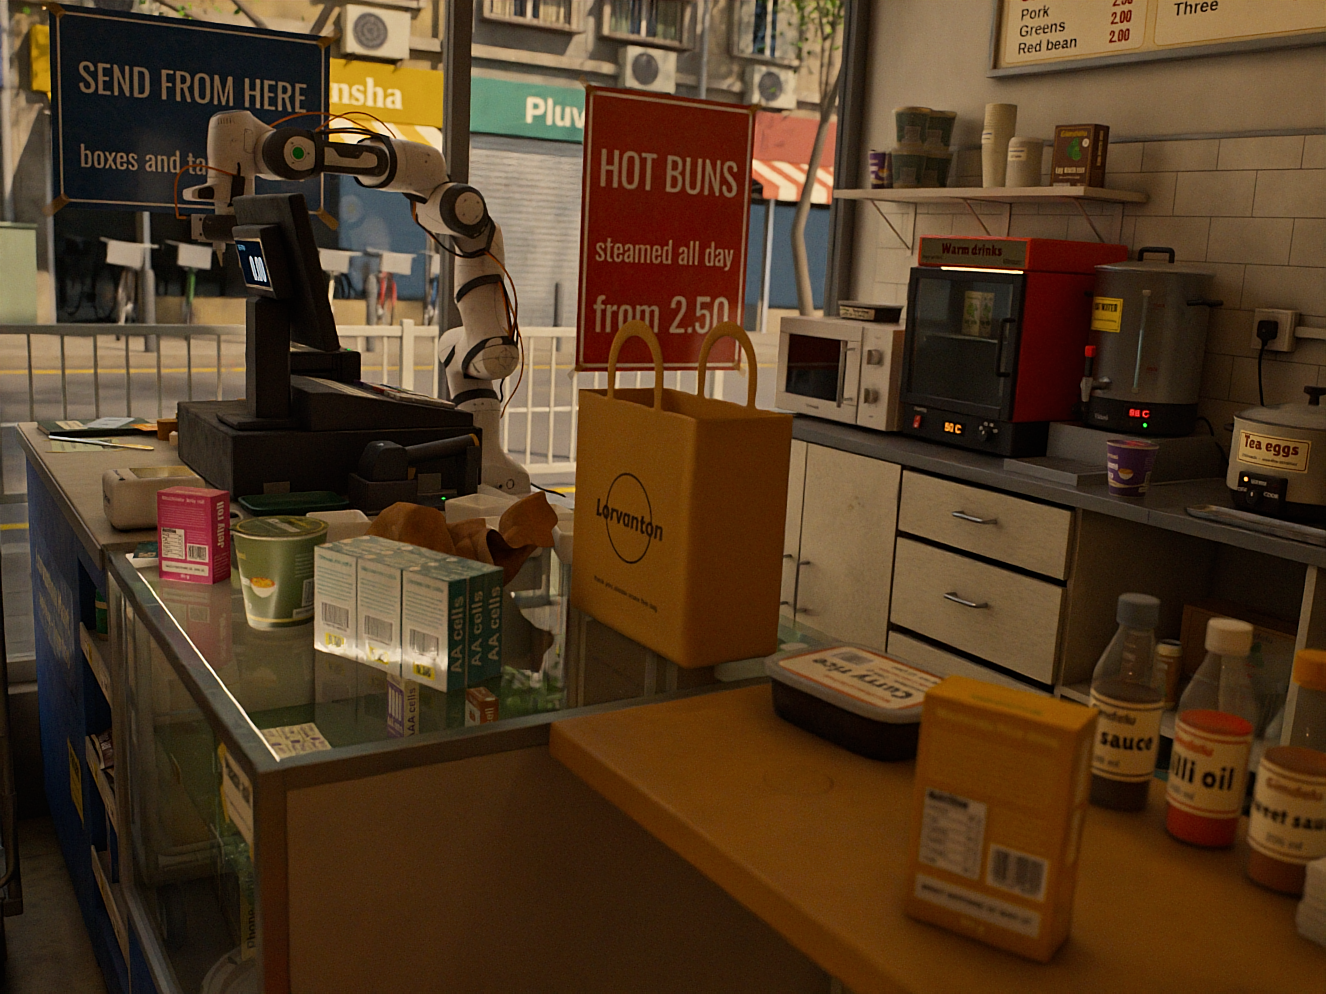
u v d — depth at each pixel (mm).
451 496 1985
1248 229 2676
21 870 2525
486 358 2713
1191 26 2746
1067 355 2855
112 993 1924
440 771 1069
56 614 2226
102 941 1983
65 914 2374
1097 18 2955
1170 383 2630
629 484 1317
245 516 1808
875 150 3379
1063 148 2911
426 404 2051
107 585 1609
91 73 2613
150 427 2472
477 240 2723
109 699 1711
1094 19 2963
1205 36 2718
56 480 1999
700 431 1202
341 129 2470
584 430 1393
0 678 1967
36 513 2427
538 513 1498
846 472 3074
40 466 2167
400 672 1180
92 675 1965
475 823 1097
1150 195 2879
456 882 1098
